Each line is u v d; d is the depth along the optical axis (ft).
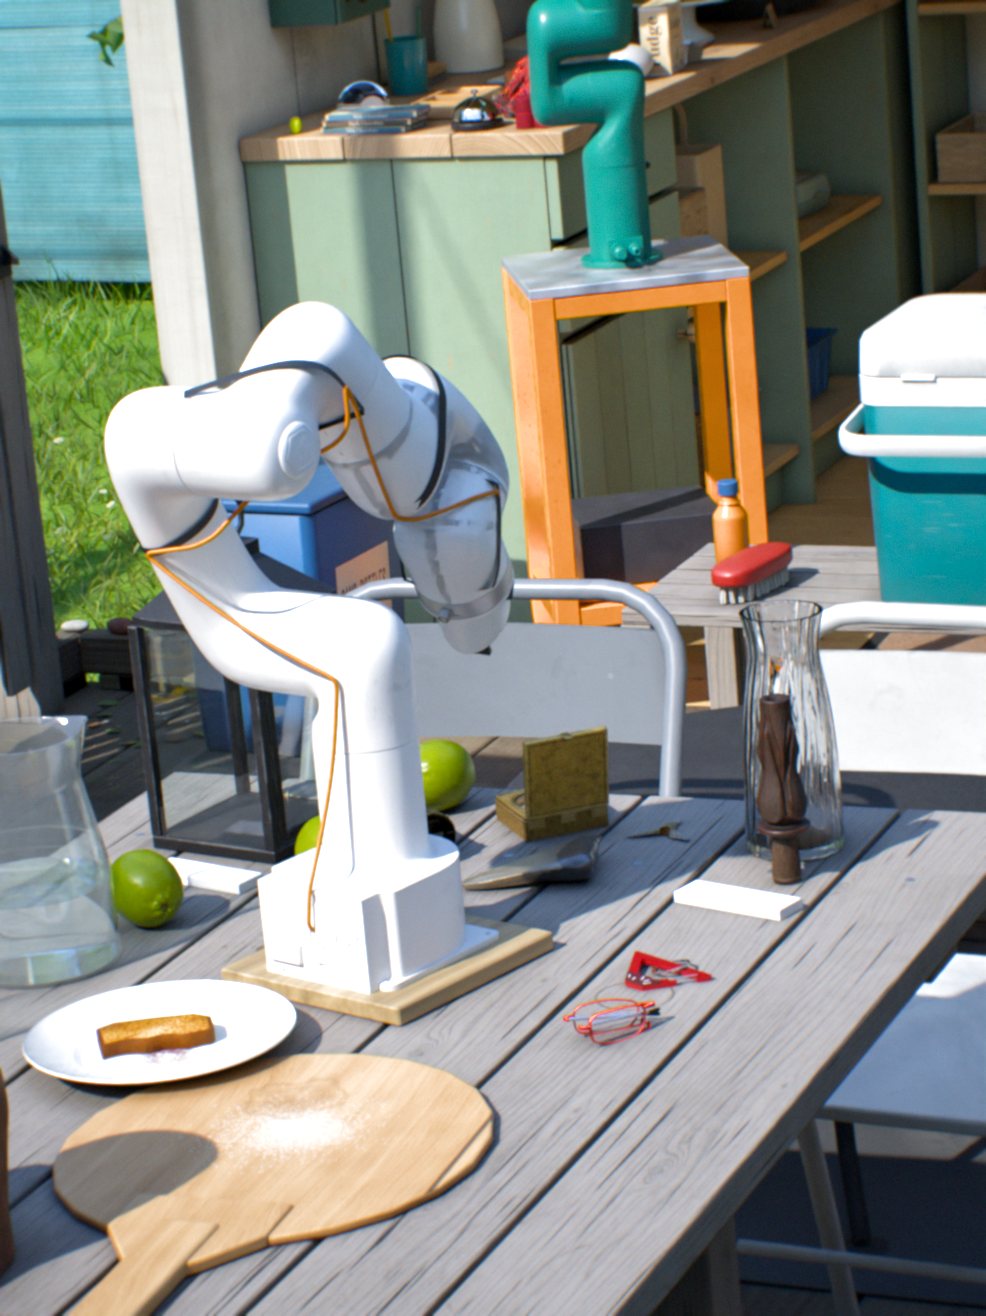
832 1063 8.937
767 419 23.813
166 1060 9.204
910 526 15.073
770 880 10.126
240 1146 8.649
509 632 12.768
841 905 9.897
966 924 9.892
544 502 19.343
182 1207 8.328
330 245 20.601
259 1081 9.013
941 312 15.217
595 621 19.451
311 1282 7.991
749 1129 8.561
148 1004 9.517
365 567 19.718
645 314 21.156
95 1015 9.468
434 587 9.760
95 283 39.842
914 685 12.064
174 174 20.209
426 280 20.435
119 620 21.070
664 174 21.351
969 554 15.012
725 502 15.962
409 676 9.472
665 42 21.507
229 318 20.592
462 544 9.627
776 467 23.426
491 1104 8.826
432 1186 8.345
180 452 9.105
